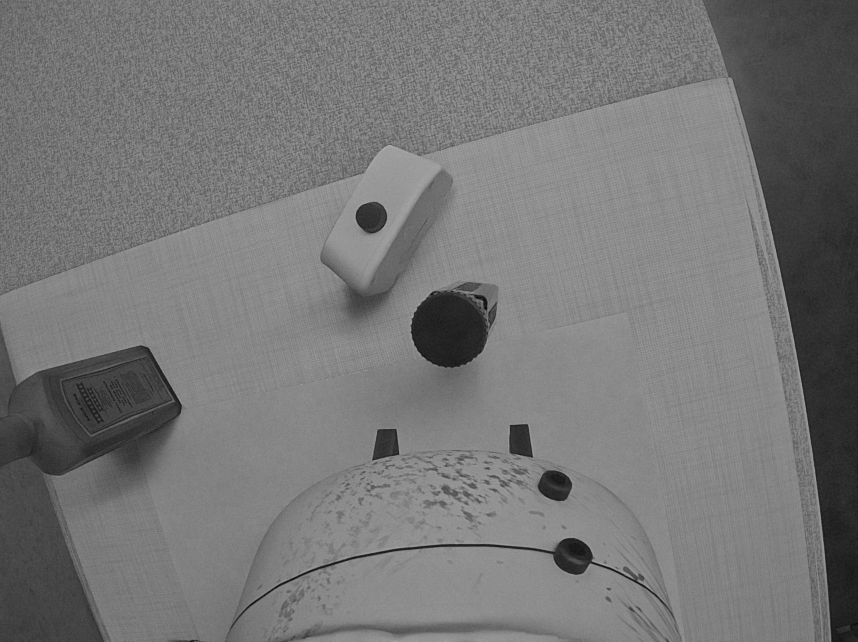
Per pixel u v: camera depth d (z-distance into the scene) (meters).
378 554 0.094
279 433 0.304
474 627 0.080
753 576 0.274
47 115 0.309
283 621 0.089
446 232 0.282
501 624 0.081
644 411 0.276
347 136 0.285
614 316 0.274
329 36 0.282
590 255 0.273
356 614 0.085
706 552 0.277
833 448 1.085
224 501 0.313
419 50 0.276
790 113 1.040
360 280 0.236
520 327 0.281
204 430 0.311
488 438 0.288
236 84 0.291
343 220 0.235
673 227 0.266
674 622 0.096
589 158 0.269
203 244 0.301
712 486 0.274
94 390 0.258
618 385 0.277
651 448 0.277
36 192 0.315
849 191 1.036
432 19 0.274
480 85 0.274
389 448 0.142
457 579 0.088
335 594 0.089
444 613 0.083
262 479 0.308
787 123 1.043
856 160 1.028
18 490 0.415
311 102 0.287
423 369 0.290
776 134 1.049
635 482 0.280
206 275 0.302
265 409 0.304
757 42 1.036
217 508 0.314
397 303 0.289
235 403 0.306
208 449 0.311
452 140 0.278
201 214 0.300
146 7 0.295
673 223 0.266
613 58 0.264
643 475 0.279
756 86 1.046
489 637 0.065
